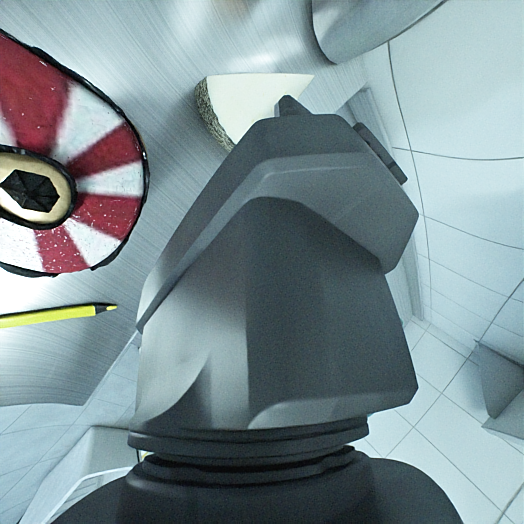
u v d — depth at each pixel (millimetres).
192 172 238
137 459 1479
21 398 229
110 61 156
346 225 55
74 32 145
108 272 232
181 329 54
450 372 894
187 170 234
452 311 782
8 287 182
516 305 490
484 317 628
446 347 959
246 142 54
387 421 948
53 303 208
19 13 137
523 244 365
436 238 565
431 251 631
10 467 1273
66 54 146
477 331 725
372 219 54
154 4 157
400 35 266
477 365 843
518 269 411
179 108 200
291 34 213
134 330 276
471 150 310
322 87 262
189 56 180
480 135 287
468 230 440
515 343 613
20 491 1383
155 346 69
